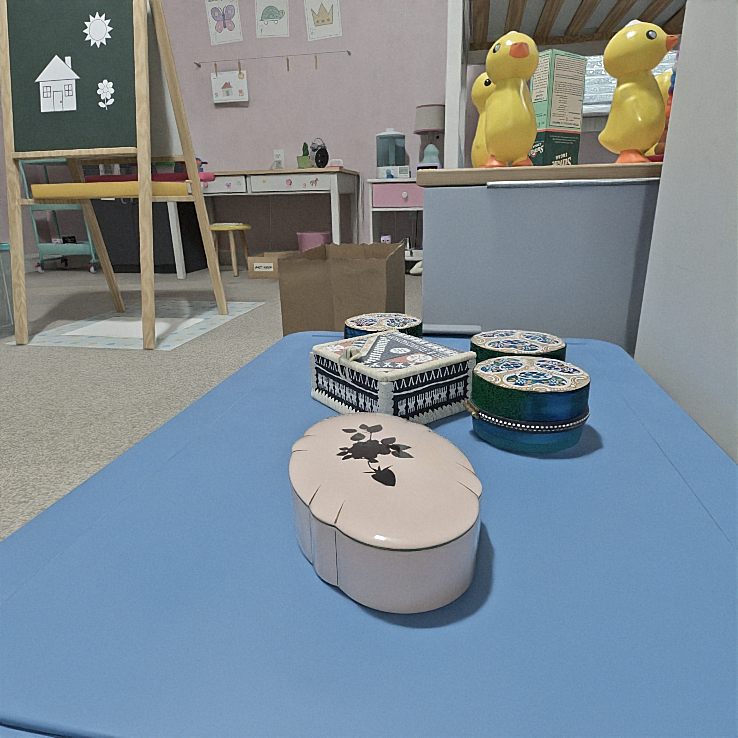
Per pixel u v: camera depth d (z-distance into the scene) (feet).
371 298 2.570
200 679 0.571
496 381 1.067
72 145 5.270
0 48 5.306
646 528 0.814
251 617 0.655
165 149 5.982
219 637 0.626
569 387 1.027
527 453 1.060
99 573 0.740
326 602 0.677
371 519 0.658
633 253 2.086
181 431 1.228
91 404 3.919
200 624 0.646
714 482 0.962
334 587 0.703
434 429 1.180
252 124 11.002
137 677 0.575
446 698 0.543
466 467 0.788
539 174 2.063
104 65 5.111
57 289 9.473
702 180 1.383
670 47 2.126
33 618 0.661
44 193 5.559
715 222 1.299
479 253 2.202
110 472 1.045
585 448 1.076
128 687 0.563
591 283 2.153
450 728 0.512
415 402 1.178
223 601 0.683
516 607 0.662
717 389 1.253
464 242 2.200
